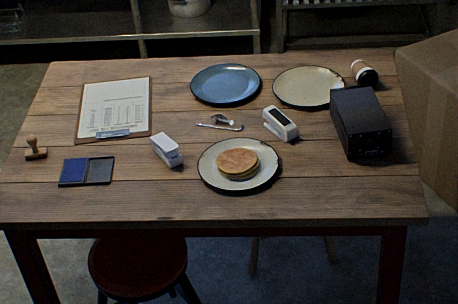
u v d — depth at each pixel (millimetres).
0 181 1965
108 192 1892
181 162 1950
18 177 1972
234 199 1830
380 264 1938
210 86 2232
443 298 2449
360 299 2475
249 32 3572
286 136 1972
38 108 2225
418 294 2471
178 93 2224
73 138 2089
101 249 2104
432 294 2466
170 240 2109
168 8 3815
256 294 2531
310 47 3745
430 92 2634
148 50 3897
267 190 1846
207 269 2641
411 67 2694
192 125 2089
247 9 3732
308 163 1914
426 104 2686
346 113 1921
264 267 2625
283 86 2195
